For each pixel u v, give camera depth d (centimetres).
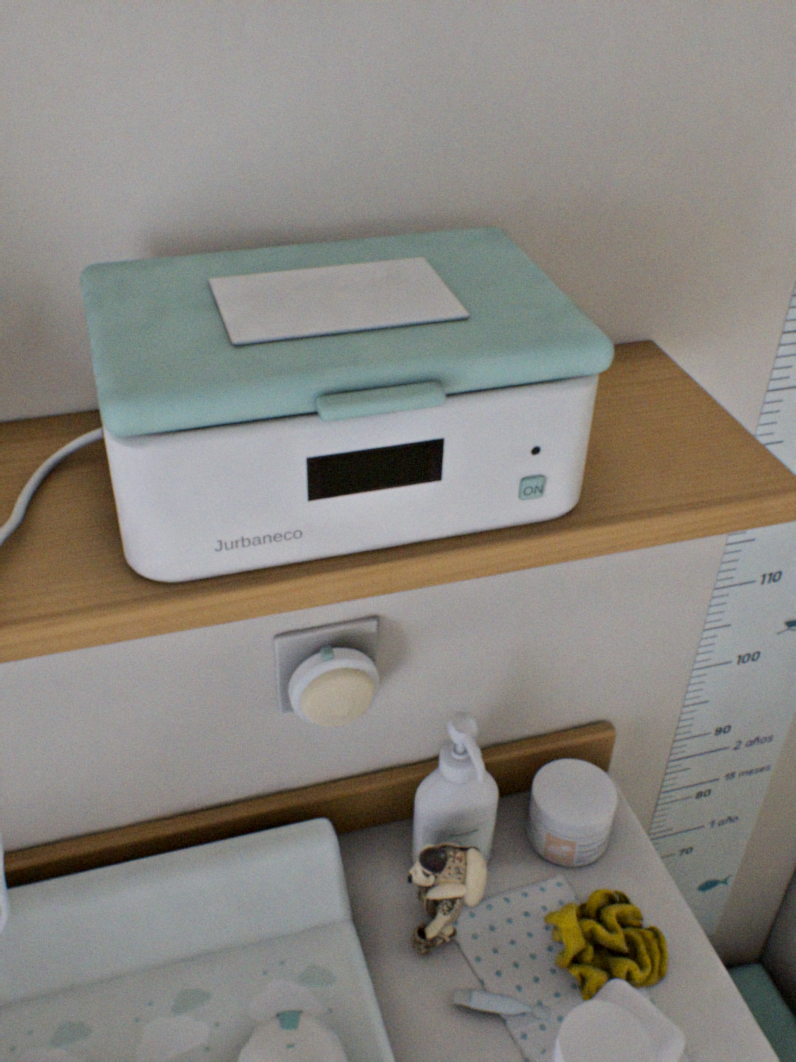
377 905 90.8
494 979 85.5
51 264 60.5
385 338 51.3
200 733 86.4
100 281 55.9
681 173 68.7
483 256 59.5
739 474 61.8
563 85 63.0
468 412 51.6
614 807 92.1
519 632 90.3
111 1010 79.3
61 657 77.6
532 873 93.6
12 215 58.3
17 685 77.9
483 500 55.2
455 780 86.0
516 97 62.6
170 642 79.7
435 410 51.0
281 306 53.2
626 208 69.1
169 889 83.6
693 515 58.9
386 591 55.6
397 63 59.5
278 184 61.6
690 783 111.7
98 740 83.6
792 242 74.5
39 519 57.0
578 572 88.0
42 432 64.0
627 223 69.8
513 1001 82.6
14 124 55.7
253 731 88.0
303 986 81.1
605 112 64.8
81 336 63.6
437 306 53.6
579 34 61.5
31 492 58.0
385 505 53.5
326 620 83.0
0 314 61.4
